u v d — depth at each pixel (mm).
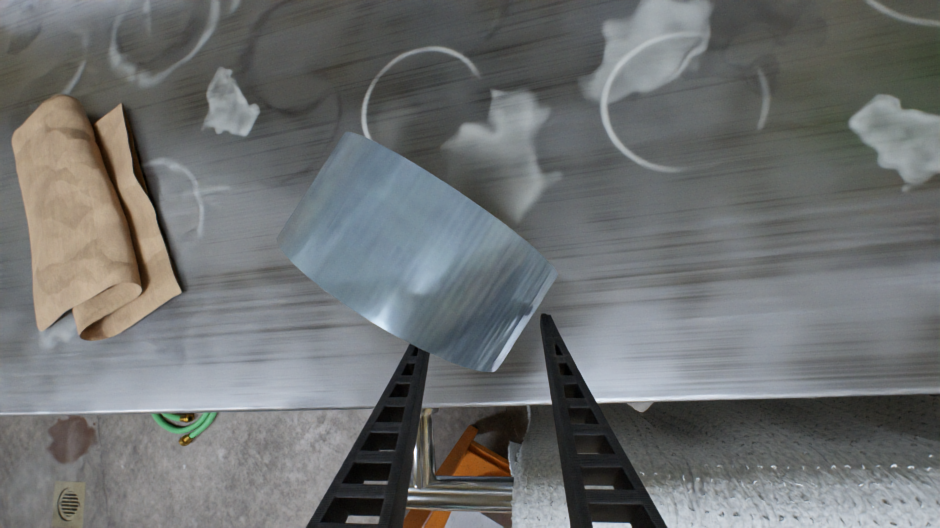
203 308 251
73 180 269
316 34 262
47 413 271
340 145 122
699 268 187
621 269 195
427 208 103
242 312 244
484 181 219
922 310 164
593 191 204
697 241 188
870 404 258
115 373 261
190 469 1244
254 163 259
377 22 252
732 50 197
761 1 198
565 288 200
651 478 185
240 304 245
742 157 189
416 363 123
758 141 188
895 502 157
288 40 267
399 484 90
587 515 81
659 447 208
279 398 229
